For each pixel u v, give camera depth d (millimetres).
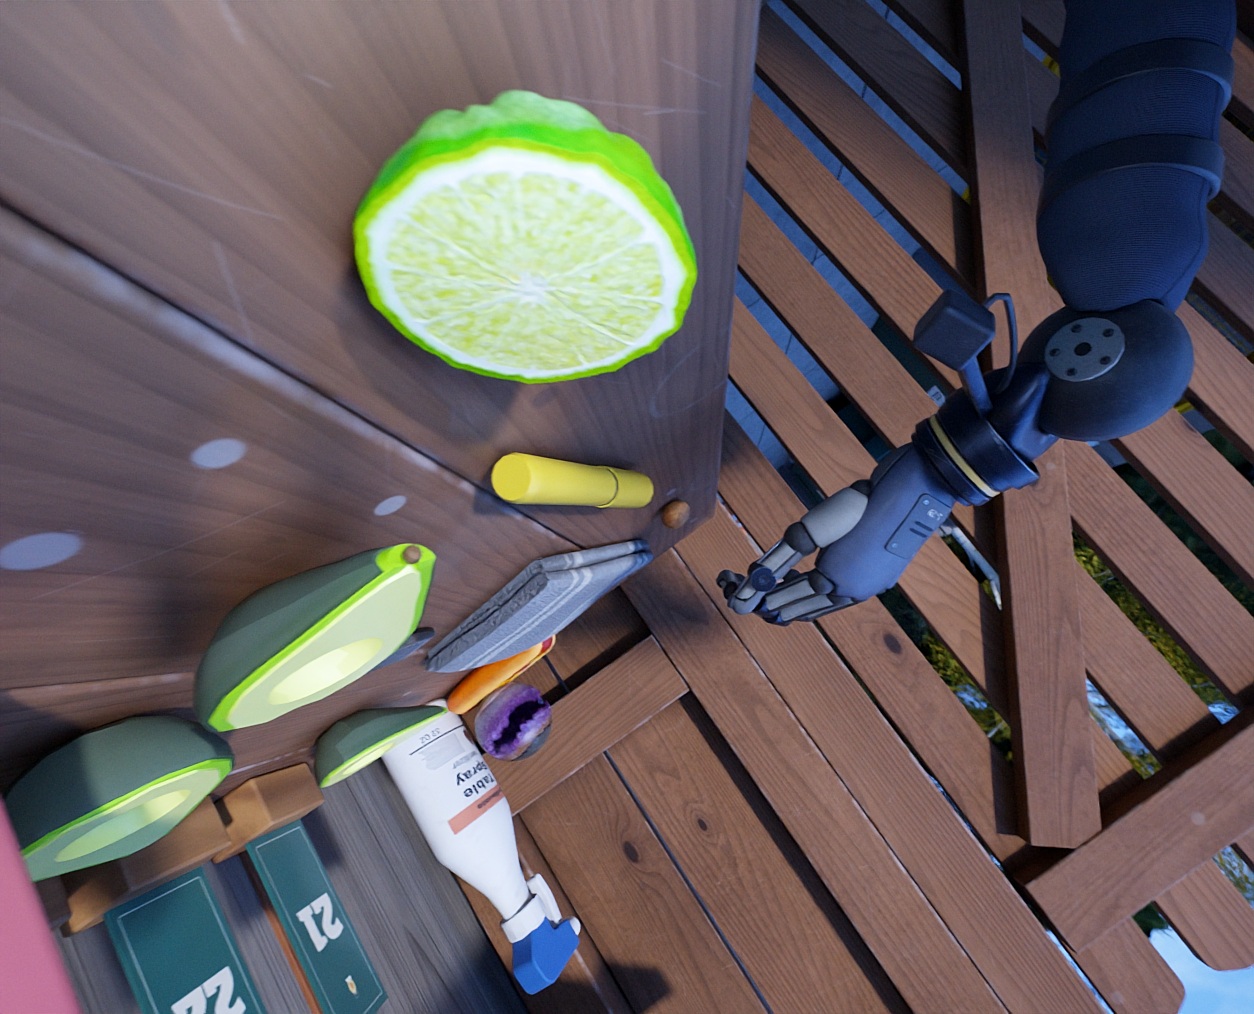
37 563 138
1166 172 271
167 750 214
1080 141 295
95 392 111
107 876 327
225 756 232
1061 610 742
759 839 769
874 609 800
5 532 125
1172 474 784
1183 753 723
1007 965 673
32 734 199
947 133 906
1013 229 835
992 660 771
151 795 210
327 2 83
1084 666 728
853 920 700
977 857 696
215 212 97
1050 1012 661
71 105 76
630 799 797
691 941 758
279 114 91
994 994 672
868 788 722
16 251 86
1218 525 766
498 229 99
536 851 799
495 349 130
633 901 775
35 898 139
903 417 840
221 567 184
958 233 877
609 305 118
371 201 93
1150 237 272
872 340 865
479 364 134
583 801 804
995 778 747
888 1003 720
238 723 201
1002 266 827
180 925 355
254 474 157
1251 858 700
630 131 135
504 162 88
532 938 557
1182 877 676
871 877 705
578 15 106
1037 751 719
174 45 77
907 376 849
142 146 84
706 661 772
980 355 842
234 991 358
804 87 950
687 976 752
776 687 756
